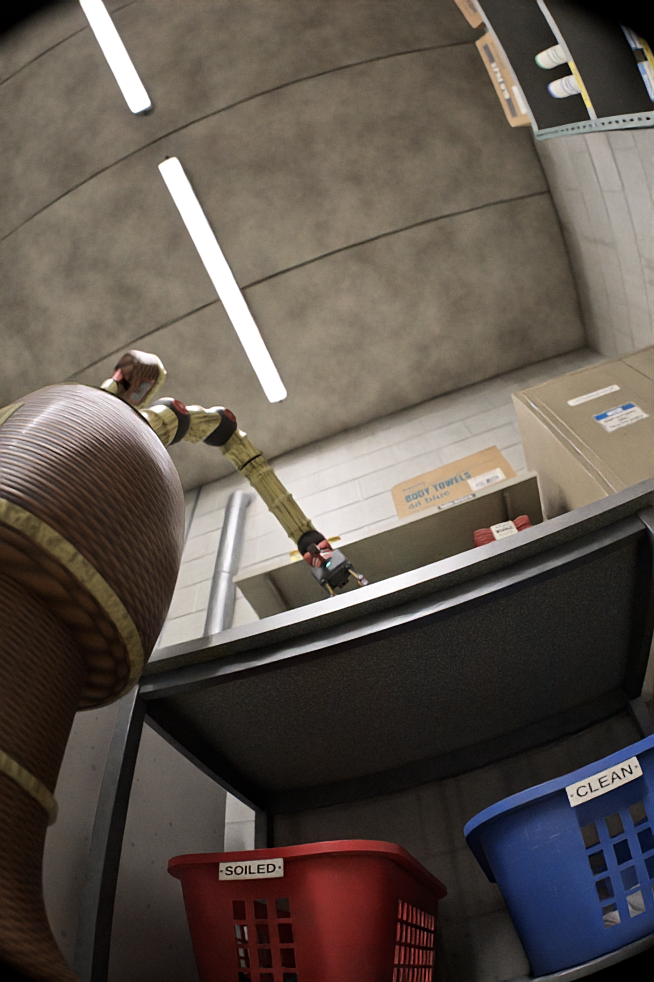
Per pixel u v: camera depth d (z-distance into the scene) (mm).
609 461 1181
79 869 615
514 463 2123
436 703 1017
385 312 2637
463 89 1931
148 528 601
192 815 1011
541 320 2659
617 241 1860
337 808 1192
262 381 2736
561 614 894
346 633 840
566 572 775
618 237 1833
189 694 967
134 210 2250
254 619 1967
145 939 634
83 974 399
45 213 2185
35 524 449
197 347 2695
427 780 1110
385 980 430
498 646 928
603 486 1120
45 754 381
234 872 554
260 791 1210
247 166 2175
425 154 2158
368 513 2254
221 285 2438
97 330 2593
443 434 2552
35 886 276
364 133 2096
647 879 363
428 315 2649
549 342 2731
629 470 1121
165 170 2079
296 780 1184
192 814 1013
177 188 2139
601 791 465
